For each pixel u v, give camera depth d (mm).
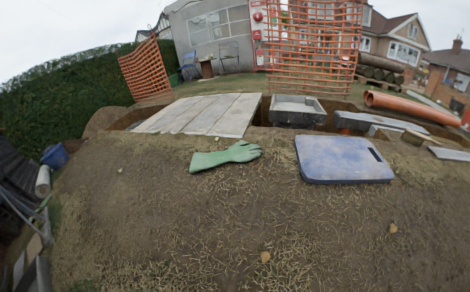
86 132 1251
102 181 527
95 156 763
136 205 404
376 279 132
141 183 494
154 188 466
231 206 379
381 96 681
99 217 353
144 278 210
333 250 226
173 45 2928
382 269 142
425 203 186
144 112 1806
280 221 320
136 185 486
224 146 626
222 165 524
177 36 2583
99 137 1131
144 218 361
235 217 349
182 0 1856
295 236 280
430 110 463
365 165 362
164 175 519
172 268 242
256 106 993
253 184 434
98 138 1117
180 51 2884
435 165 261
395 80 1264
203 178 483
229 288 204
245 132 728
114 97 1905
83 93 1261
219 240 301
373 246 194
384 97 669
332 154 437
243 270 235
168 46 2861
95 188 487
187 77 3417
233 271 236
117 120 1590
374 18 4459
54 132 920
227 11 1967
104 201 409
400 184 285
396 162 360
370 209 272
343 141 484
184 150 641
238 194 410
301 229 291
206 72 2604
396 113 722
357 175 340
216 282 217
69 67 931
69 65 896
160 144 722
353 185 351
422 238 128
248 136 665
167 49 2866
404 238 164
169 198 423
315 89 1242
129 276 203
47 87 678
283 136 625
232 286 208
